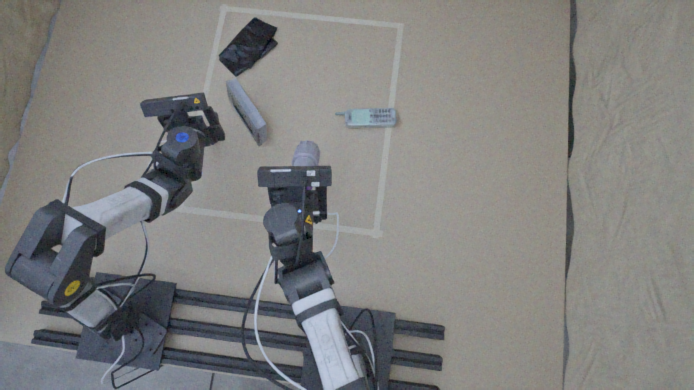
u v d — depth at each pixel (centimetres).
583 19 109.0
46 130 108.2
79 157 106.5
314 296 61.8
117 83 110.6
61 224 61.5
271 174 68.0
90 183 105.1
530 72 109.8
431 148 105.9
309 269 64.7
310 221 73.0
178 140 77.4
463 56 111.0
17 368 181.9
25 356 182.9
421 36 112.3
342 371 54.6
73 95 110.1
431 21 113.2
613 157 86.5
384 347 91.9
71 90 110.4
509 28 112.5
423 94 108.9
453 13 113.6
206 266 100.5
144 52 112.4
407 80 109.7
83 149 107.0
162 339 93.0
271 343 93.9
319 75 110.3
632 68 85.1
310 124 107.6
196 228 102.4
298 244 63.1
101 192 104.6
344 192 103.8
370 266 100.0
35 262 59.3
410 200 103.2
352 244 101.2
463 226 101.7
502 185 103.7
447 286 98.9
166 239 102.0
